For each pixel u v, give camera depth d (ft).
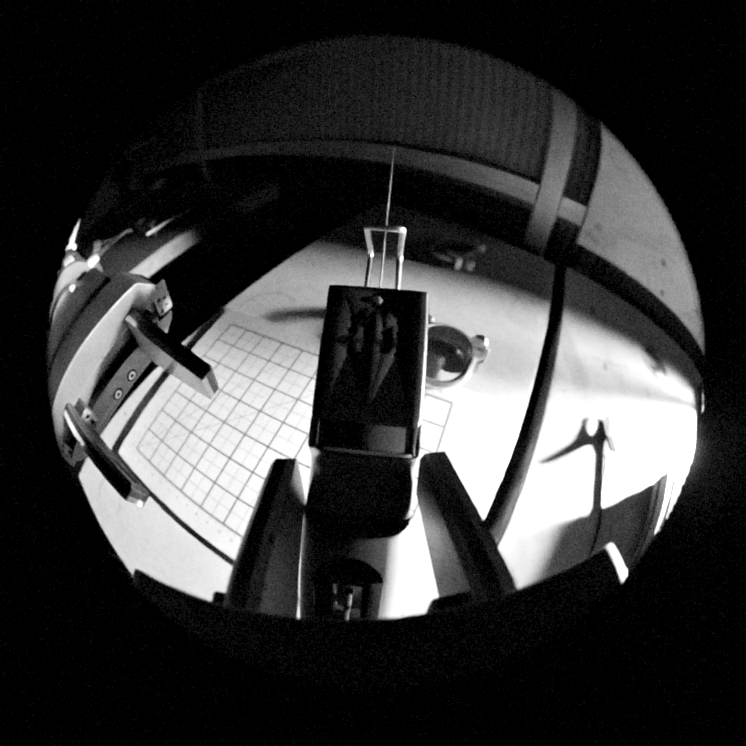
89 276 0.336
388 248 1.372
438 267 1.282
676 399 0.837
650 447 0.711
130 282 0.350
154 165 2.963
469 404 0.837
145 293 0.385
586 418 0.809
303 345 0.961
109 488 0.580
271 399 0.830
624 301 1.268
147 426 0.738
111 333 0.334
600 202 1.026
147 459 0.670
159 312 0.449
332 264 1.273
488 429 0.795
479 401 0.853
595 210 1.080
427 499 0.269
